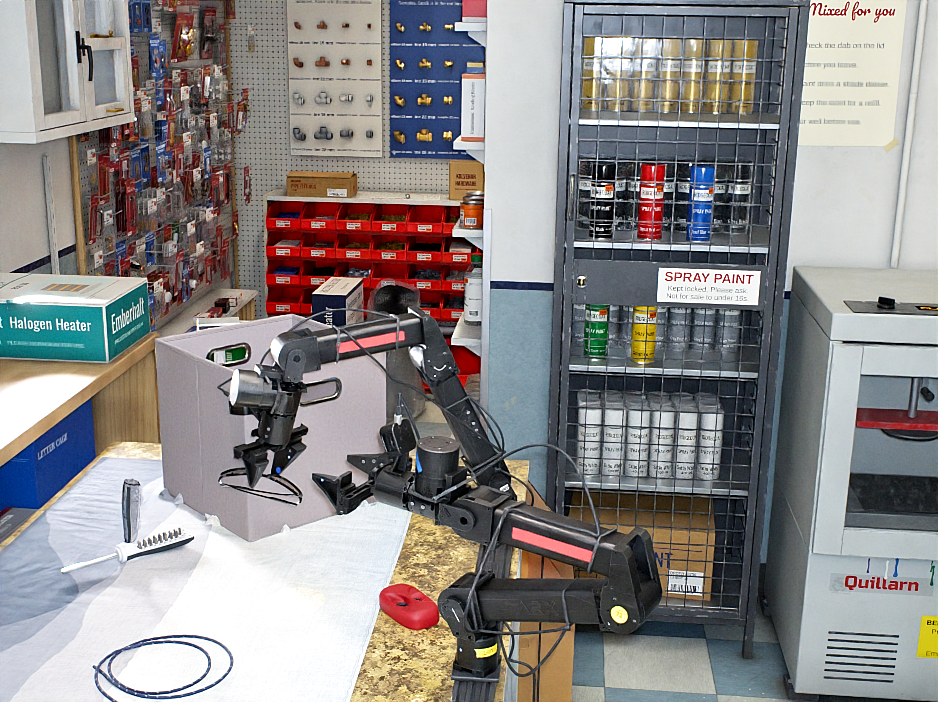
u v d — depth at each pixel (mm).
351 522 2307
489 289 3572
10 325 2962
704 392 3477
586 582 1634
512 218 3510
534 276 3550
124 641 1858
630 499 3588
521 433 3687
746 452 3565
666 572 3413
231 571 2097
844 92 3324
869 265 3446
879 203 3397
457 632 1711
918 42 3252
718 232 3285
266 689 1732
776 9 2895
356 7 5453
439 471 1679
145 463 2592
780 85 3241
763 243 3148
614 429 3312
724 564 3645
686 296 3105
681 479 3251
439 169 5628
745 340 3502
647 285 3108
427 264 5485
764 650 3425
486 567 2085
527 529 1625
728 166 3259
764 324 3106
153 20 4528
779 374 3558
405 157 5616
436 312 5481
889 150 3354
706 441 3314
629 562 1544
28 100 3167
